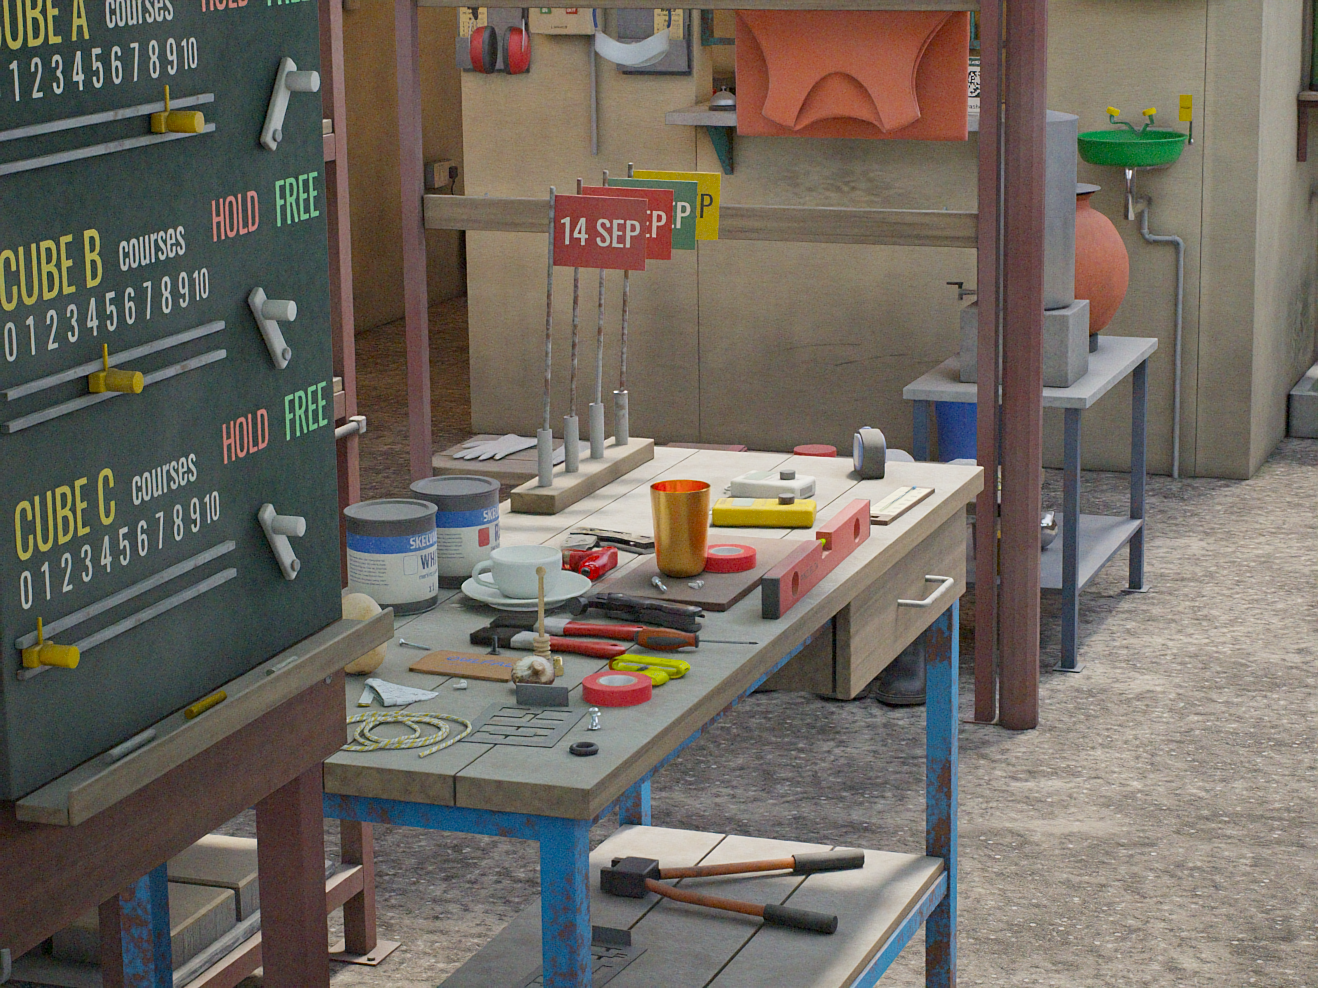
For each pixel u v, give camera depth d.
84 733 2.453
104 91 2.420
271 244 2.704
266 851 2.946
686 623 3.612
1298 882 5.190
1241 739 5.988
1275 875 5.225
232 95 2.619
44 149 2.342
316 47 2.763
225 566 2.661
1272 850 5.350
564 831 3.094
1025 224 5.843
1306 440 8.796
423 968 4.860
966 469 4.486
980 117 5.850
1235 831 5.452
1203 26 8.071
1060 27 8.204
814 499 4.305
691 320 8.757
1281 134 8.431
